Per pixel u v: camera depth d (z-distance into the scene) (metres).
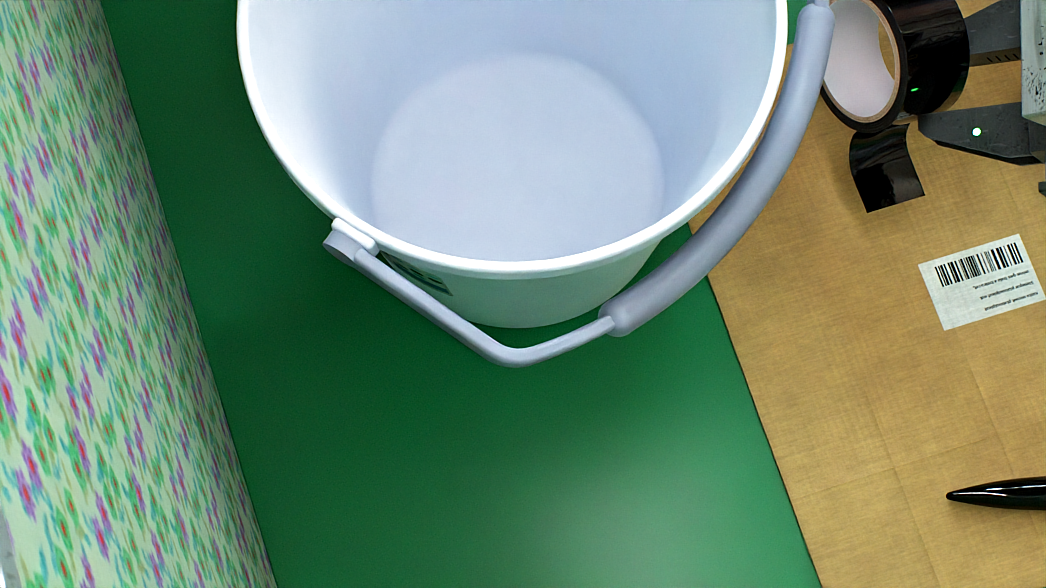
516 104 1.246
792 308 1.201
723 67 1.049
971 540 1.154
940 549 1.153
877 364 1.189
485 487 1.170
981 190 1.225
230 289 1.211
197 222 1.225
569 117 1.243
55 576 0.537
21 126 0.749
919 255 1.211
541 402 1.187
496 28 1.220
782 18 0.951
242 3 0.955
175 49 1.263
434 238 1.217
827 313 1.199
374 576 1.153
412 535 1.161
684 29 1.103
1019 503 1.143
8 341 0.581
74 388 0.671
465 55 1.242
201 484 0.946
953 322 1.197
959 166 1.230
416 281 1.108
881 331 1.196
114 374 0.777
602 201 1.224
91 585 0.584
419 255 0.913
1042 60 0.986
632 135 1.239
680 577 1.152
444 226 1.220
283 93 1.006
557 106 1.245
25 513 0.525
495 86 1.250
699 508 1.165
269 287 1.211
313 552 1.158
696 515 1.164
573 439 1.179
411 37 1.184
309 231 1.223
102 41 1.196
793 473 1.168
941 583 1.146
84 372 0.704
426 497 1.168
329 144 1.100
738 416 1.183
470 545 1.159
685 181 1.132
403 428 1.182
